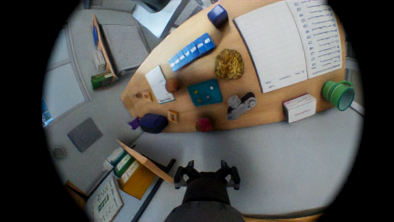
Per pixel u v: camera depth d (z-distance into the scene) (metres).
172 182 0.264
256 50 0.227
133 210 0.173
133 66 0.950
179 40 0.306
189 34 0.282
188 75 0.379
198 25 0.253
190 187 0.104
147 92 0.519
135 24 1.001
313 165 0.117
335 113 0.150
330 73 0.134
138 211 0.165
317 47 0.122
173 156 0.444
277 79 0.244
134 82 0.551
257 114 0.357
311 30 0.107
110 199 0.203
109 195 0.227
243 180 0.212
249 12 0.168
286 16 0.127
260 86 0.293
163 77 0.419
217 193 0.086
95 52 0.465
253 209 0.123
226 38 0.252
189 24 0.259
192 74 0.371
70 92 0.333
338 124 0.118
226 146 0.372
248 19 0.183
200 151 0.409
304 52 0.159
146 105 0.635
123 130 0.797
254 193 0.161
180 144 0.522
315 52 0.134
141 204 0.204
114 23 0.667
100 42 0.474
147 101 0.600
